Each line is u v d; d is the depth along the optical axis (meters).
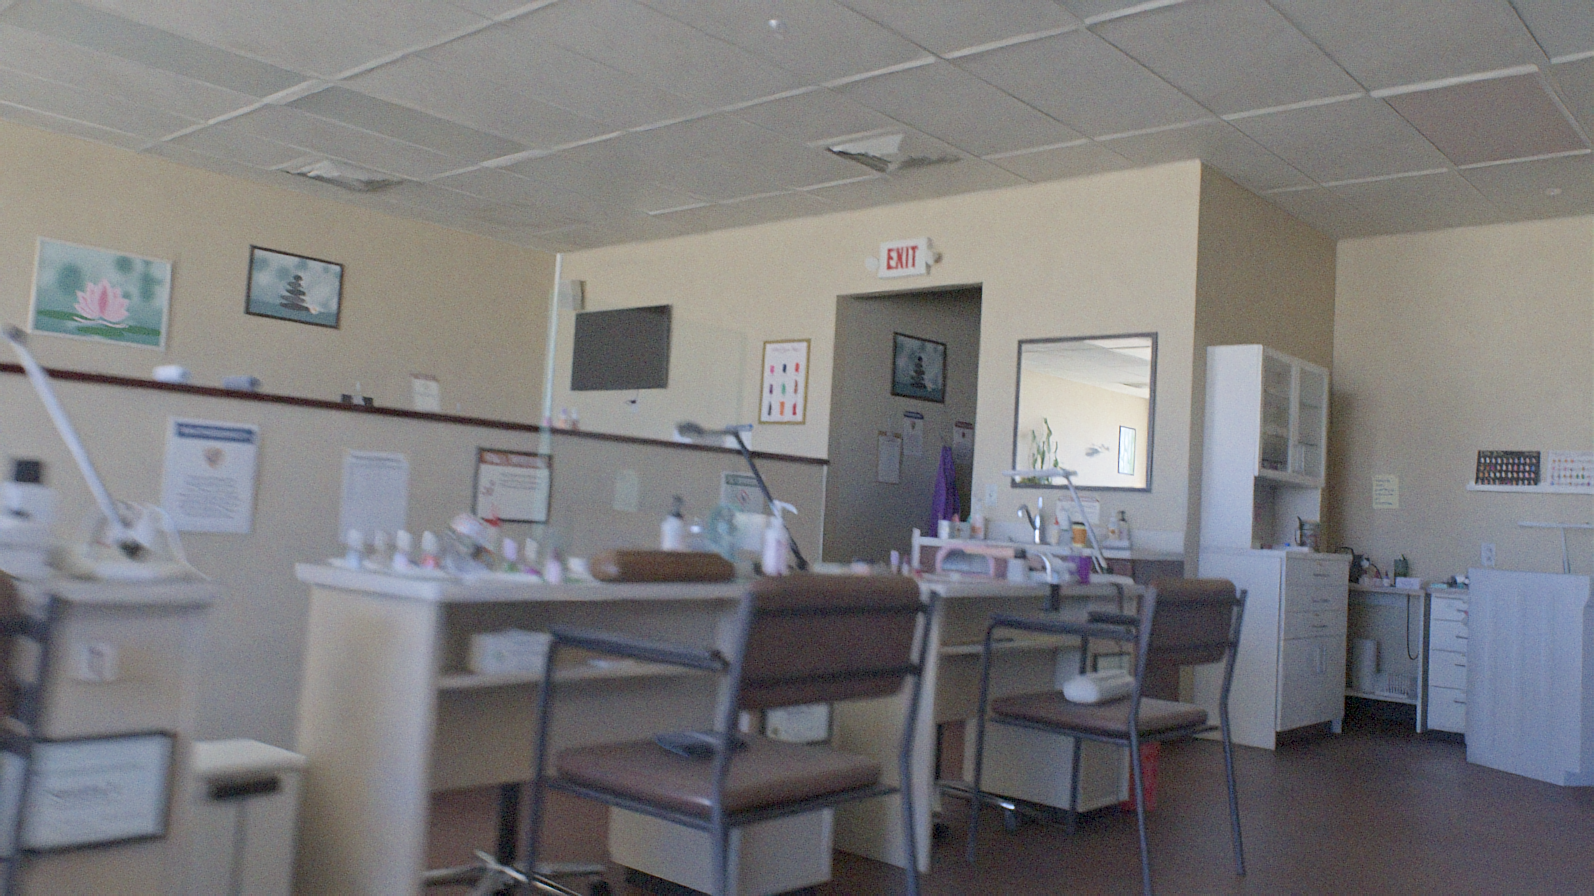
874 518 7.831
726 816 2.168
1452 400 7.040
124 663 1.883
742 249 8.101
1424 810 4.603
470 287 8.772
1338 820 4.342
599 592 2.504
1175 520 6.034
